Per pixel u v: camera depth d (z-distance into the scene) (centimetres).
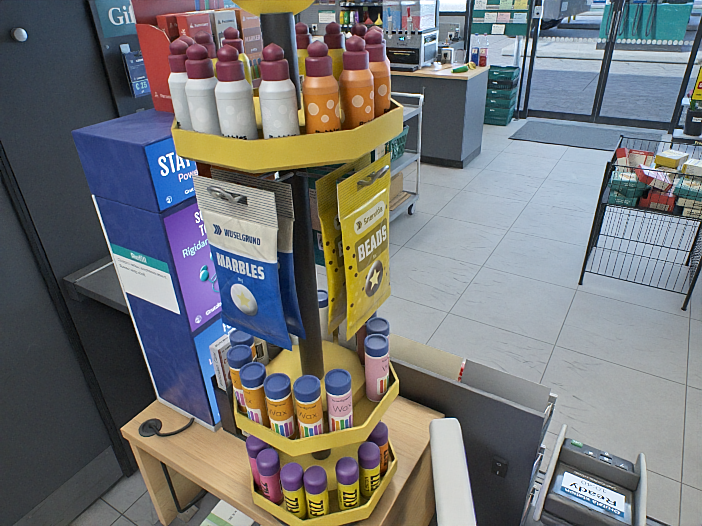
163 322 65.3
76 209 157.1
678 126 560.8
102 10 147.4
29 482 167.8
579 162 500.0
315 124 34.4
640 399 229.3
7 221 142.3
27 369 157.8
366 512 57.0
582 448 72.5
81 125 152.0
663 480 193.5
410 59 479.5
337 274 43.3
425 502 77.9
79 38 145.4
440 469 57.7
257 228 38.6
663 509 183.4
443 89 463.1
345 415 48.9
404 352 79.8
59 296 159.3
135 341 189.5
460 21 632.8
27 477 166.7
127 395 192.5
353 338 61.2
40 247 150.4
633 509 59.5
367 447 56.7
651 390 233.8
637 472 66.5
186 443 70.9
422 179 476.1
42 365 161.7
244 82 33.3
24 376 157.5
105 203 59.4
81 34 145.6
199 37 41.3
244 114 33.8
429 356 77.8
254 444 57.6
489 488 77.6
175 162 54.7
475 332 275.5
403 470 65.8
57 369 166.6
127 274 64.4
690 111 507.1
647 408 224.6
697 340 262.9
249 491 64.0
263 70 32.3
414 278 325.5
